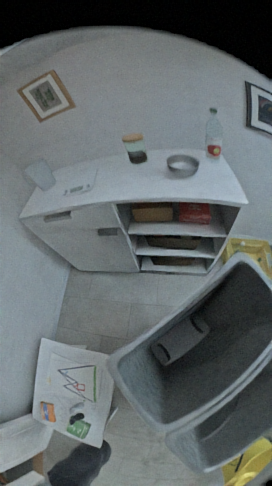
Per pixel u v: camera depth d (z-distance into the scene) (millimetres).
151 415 302
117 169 661
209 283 365
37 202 767
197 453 245
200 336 953
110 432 944
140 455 772
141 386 419
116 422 973
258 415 231
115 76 260
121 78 270
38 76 211
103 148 700
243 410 324
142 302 1279
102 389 682
